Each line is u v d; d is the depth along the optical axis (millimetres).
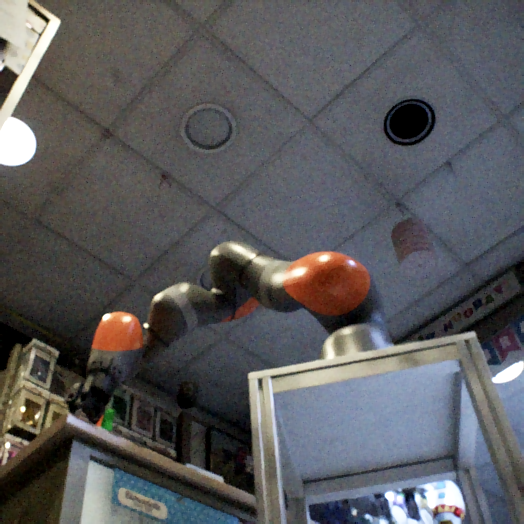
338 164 2791
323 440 1292
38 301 3245
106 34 2349
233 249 1775
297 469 1338
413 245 2603
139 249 3054
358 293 1455
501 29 2405
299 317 3420
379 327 1402
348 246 3105
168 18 2323
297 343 3555
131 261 3101
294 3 2311
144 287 3215
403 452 1342
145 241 3023
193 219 2951
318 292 1456
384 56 2462
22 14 1335
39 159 2690
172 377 3690
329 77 2517
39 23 1385
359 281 1456
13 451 2599
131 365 1643
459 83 2554
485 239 3123
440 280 3291
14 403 2780
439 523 3801
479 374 1057
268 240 3060
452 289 3340
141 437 3136
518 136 2729
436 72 2518
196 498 1399
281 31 2381
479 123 2682
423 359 1100
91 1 2262
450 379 1182
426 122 2675
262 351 3583
